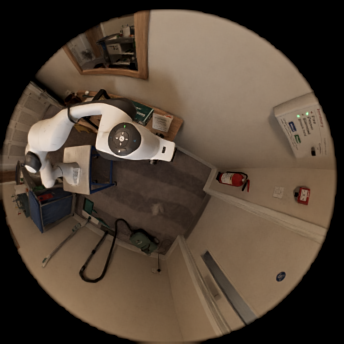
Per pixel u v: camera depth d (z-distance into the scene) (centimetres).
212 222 111.1
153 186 146.6
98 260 81.3
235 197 85.1
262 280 19.9
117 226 142.8
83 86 47.2
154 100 57.7
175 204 152.4
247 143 53.5
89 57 14.8
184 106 53.2
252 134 43.1
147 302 50.4
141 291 65.2
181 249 123.3
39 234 36.5
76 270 45.1
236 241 65.7
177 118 66.1
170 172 148.5
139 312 32.1
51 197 61.6
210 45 10.4
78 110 16.4
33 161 12.7
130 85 46.2
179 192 152.0
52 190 75.0
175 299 60.5
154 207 148.5
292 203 28.7
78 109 16.2
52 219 64.0
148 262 124.3
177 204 152.8
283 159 37.5
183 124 75.7
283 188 39.1
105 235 126.4
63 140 18.8
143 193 145.4
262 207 51.9
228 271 51.2
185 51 16.6
